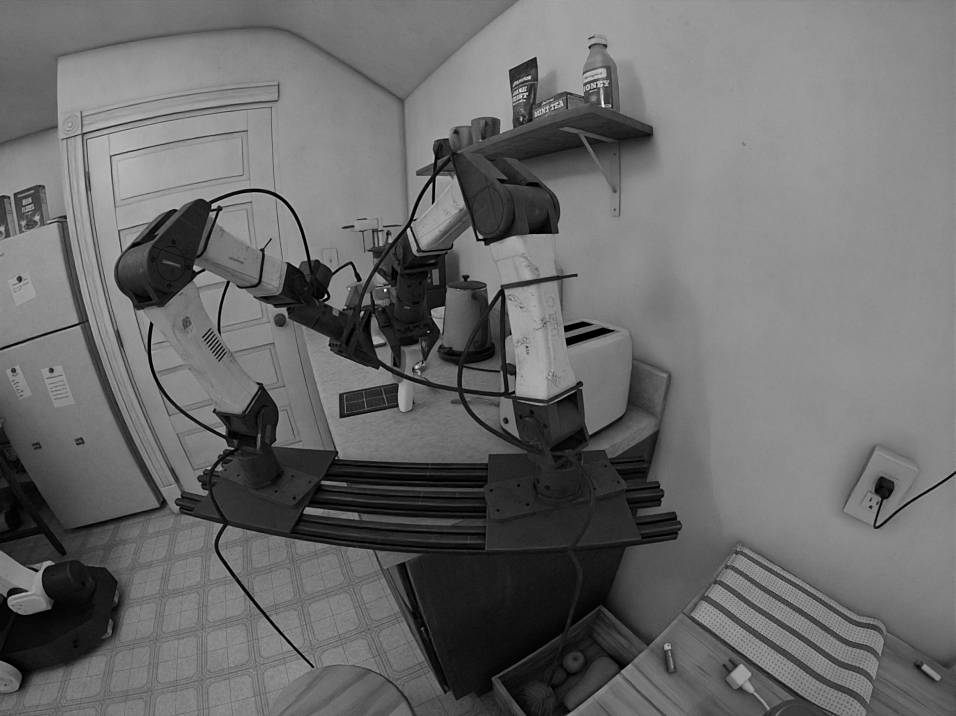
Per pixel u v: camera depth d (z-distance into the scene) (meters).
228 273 0.397
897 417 0.300
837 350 0.377
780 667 0.276
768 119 0.368
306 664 0.867
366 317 0.636
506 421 0.652
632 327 0.744
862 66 0.215
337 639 0.981
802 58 0.279
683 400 0.664
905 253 0.258
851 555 0.360
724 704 0.262
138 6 0.546
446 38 0.952
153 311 0.292
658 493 0.456
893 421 0.306
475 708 0.776
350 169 1.505
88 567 0.828
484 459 0.610
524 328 0.403
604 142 0.657
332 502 0.477
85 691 0.474
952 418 0.225
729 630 0.354
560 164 0.793
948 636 0.181
